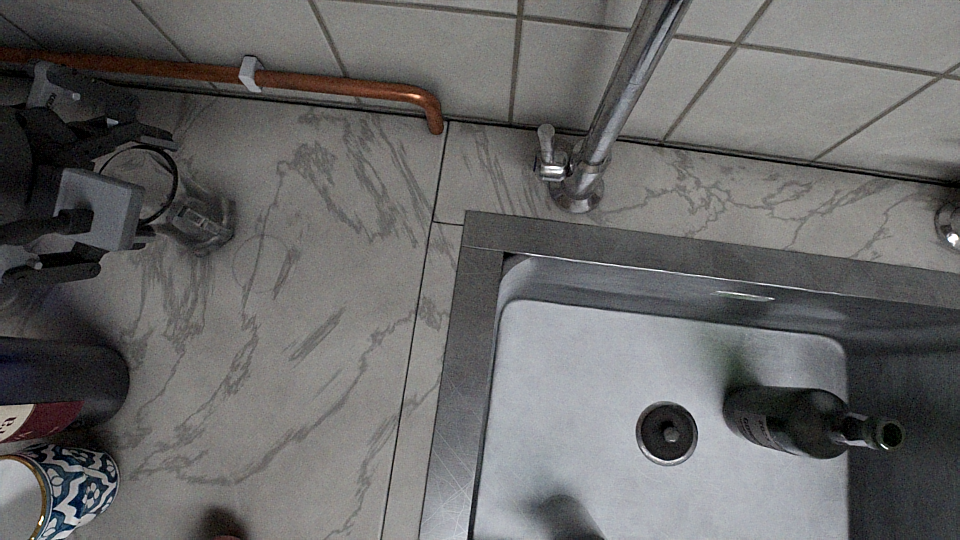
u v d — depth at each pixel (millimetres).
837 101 372
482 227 453
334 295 441
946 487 490
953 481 483
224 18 373
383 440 412
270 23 373
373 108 487
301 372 425
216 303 439
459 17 342
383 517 399
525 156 472
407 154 472
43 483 326
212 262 448
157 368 425
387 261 448
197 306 438
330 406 419
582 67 379
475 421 414
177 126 480
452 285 443
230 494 402
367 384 423
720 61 349
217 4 357
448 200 461
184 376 424
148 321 435
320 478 405
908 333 550
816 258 447
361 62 411
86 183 243
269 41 396
